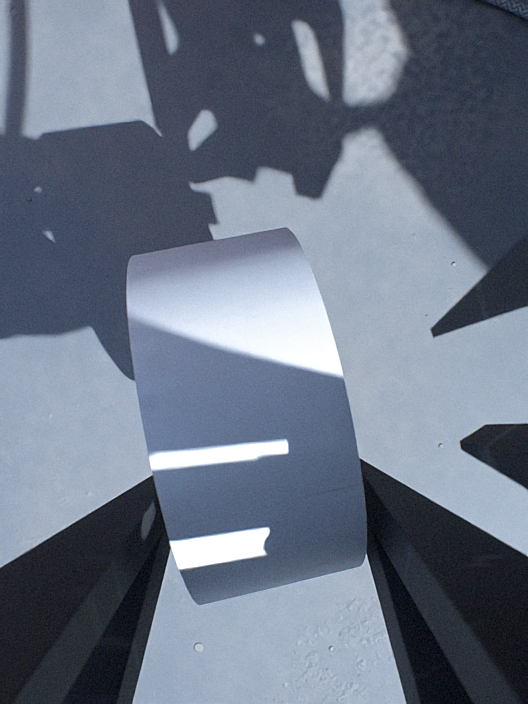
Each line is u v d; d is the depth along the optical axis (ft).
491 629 0.220
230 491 0.307
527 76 0.667
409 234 0.678
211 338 0.315
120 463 0.698
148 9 0.677
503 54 0.667
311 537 0.327
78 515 0.701
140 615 0.330
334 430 0.309
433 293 0.680
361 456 0.689
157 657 0.705
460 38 0.668
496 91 0.669
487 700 0.209
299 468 0.309
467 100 0.670
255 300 0.327
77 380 0.695
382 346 0.684
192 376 0.307
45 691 0.212
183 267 0.353
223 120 0.679
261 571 0.339
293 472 0.309
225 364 0.309
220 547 0.318
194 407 0.303
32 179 0.688
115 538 0.301
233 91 0.678
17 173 0.688
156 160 0.683
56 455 0.700
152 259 0.371
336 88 0.674
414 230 0.678
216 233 0.684
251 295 0.329
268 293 0.330
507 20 0.666
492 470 0.685
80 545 0.293
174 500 0.303
